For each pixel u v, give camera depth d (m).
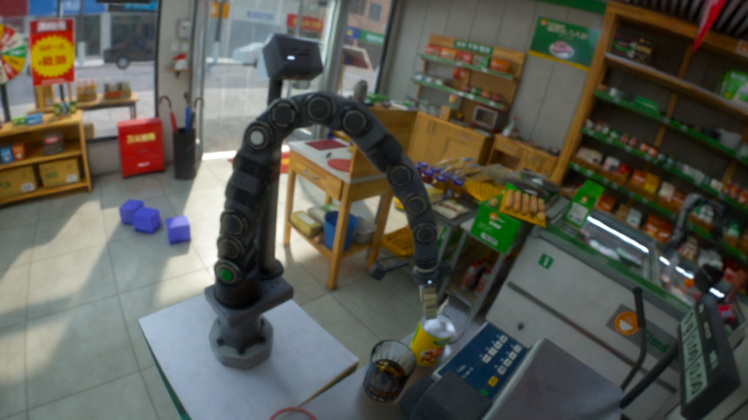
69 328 1.252
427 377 0.579
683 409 0.262
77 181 2.296
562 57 3.091
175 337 0.712
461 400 0.488
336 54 4.089
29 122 1.763
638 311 0.922
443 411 0.468
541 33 3.177
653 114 2.255
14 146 1.752
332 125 0.468
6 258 1.440
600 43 2.413
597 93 2.598
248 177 0.507
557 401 0.484
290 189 2.156
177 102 2.998
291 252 2.326
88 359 1.158
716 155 2.136
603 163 3.063
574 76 3.061
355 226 2.018
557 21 2.999
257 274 0.640
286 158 3.999
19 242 1.603
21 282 1.347
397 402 0.571
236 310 0.623
